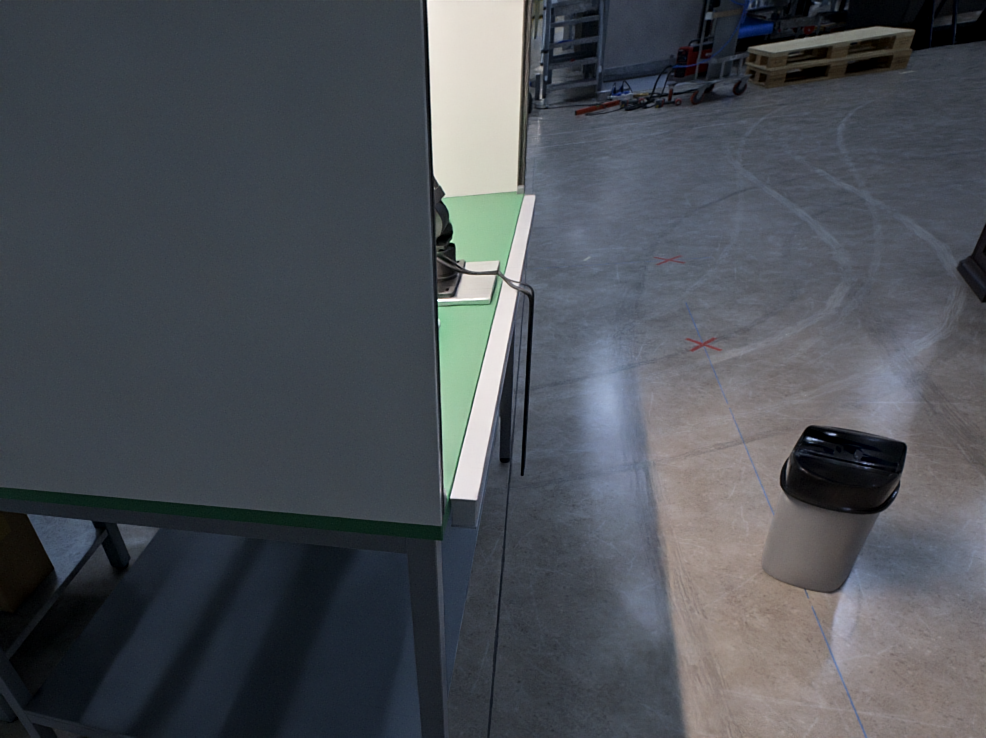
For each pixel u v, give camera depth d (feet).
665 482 6.623
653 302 10.111
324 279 1.885
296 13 1.518
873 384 7.400
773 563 5.356
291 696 4.344
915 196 11.905
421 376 1.967
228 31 1.587
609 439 7.384
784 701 4.530
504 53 5.258
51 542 6.516
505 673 5.092
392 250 1.770
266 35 1.566
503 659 5.202
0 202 2.095
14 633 5.521
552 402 8.226
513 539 6.311
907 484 6.034
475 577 5.984
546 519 6.467
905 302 8.802
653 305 10.024
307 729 4.119
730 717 4.501
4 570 5.591
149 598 5.363
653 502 6.410
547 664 5.096
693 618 5.220
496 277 4.135
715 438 7.076
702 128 19.138
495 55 5.286
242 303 2.021
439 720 3.060
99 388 2.437
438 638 2.720
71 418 2.585
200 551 5.755
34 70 1.803
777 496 6.191
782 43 23.195
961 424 6.590
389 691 4.249
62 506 3.037
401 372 1.981
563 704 4.793
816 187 13.219
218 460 2.455
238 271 1.961
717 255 11.206
